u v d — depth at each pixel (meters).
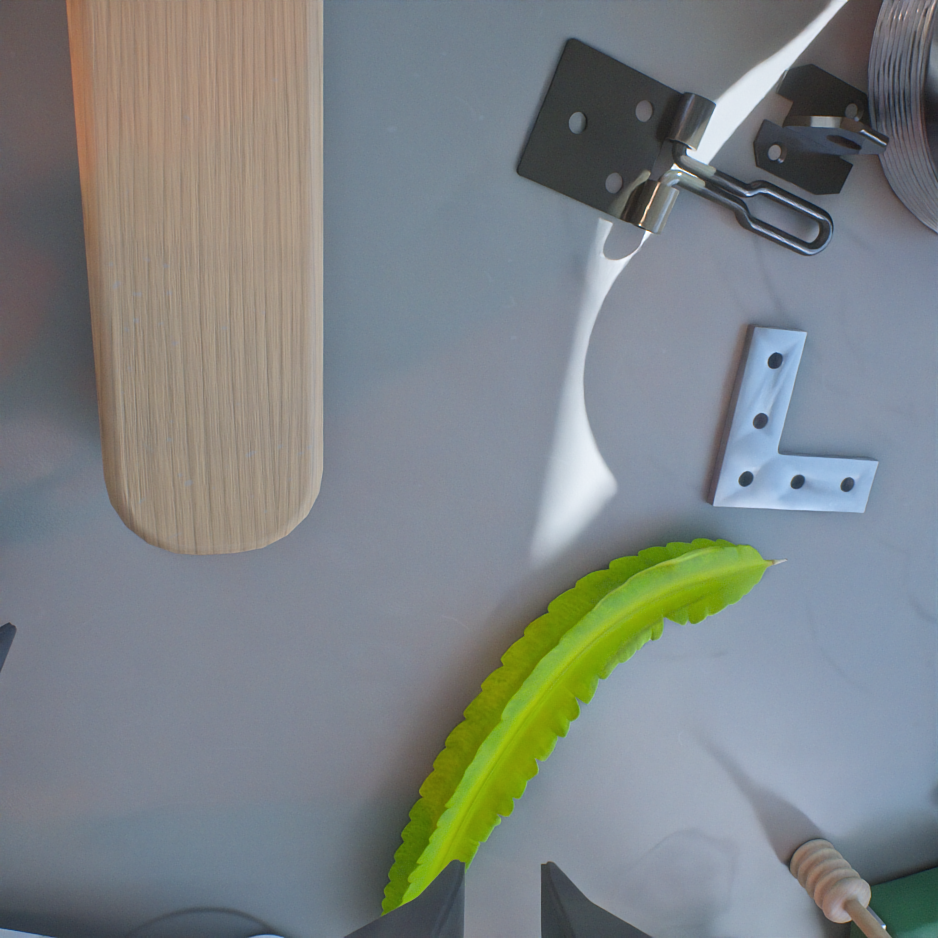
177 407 0.213
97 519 0.277
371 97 0.260
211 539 0.226
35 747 0.295
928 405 0.343
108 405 0.211
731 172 0.294
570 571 0.326
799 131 0.292
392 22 0.255
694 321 0.308
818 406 0.331
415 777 0.337
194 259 0.204
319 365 0.222
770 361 0.320
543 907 0.185
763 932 0.412
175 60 0.191
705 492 0.330
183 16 0.189
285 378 0.218
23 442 0.265
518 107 0.271
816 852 0.394
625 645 0.322
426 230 0.275
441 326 0.286
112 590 0.286
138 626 0.291
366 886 0.347
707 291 0.305
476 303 0.286
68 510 0.274
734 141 0.291
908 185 0.299
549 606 0.327
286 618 0.304
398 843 0.344
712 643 0.353
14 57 0.235
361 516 0.299
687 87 0.282
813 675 0.371
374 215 0.270
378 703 0.323
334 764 0.326
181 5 0.188
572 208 0.285
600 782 0.360
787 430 0.331
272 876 0.335
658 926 0.394
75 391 0.264
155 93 0.192
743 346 0.315
